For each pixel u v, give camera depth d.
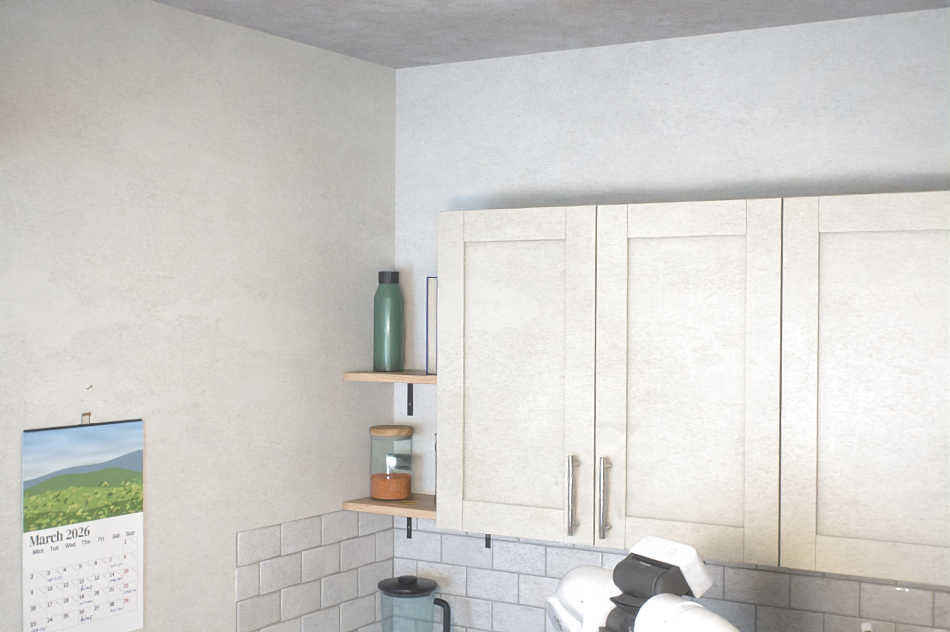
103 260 2.545
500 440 2.865
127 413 2.604
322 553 3.146
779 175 2.856
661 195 3.003
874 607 2.752
